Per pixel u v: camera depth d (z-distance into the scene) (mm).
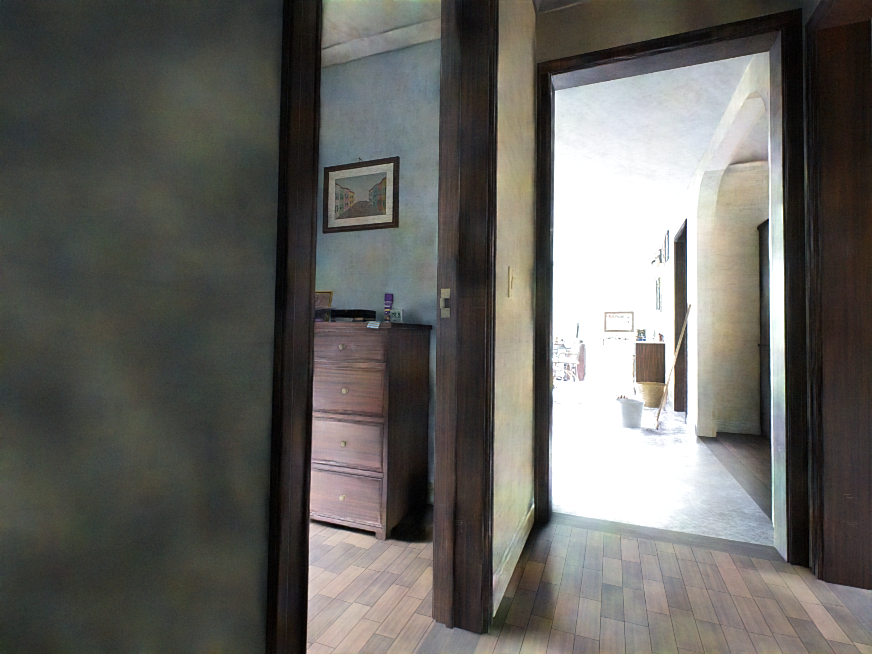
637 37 2068
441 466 1397
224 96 444
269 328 503
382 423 1949
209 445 428
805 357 1776
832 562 1641
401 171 2501
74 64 320
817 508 1673
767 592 1576
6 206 284
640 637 1329
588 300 9453
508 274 1656
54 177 309
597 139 3588
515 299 1790
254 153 482
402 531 2020
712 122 3278
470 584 1349
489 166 1383
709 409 4083
